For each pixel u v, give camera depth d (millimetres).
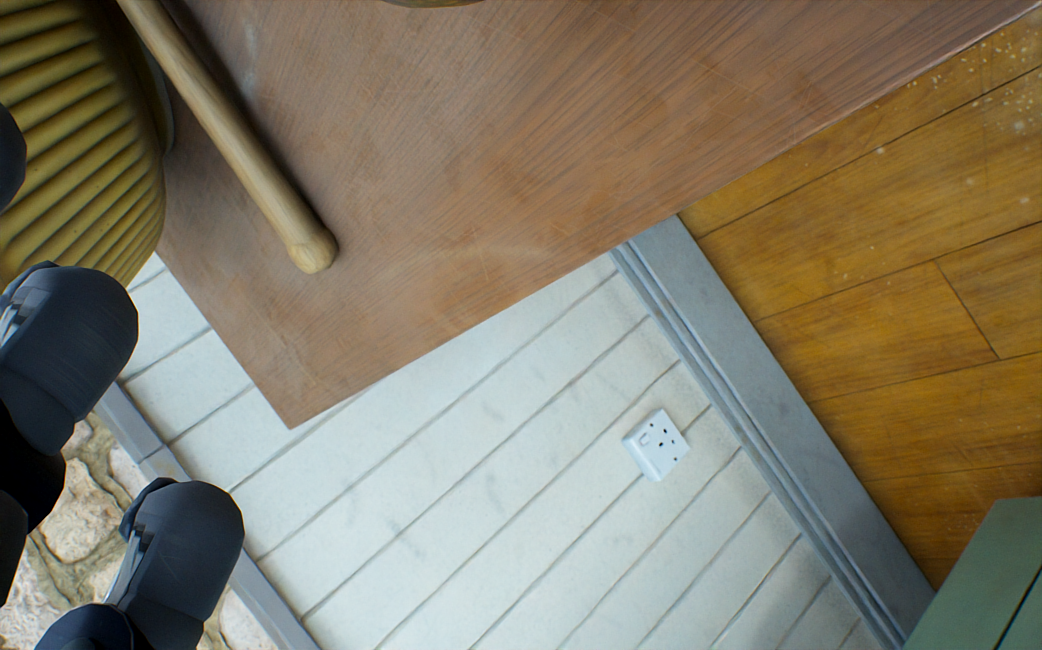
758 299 1558
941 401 1404
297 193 352
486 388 1343
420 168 287
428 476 1267
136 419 1081
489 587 1270
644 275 1515
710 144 199
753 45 177
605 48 205
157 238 403
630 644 1353
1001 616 1089
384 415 1259
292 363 481
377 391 1262
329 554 1178
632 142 215
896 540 1636
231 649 1150
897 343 1402
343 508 1201
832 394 1560
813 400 1601
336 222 350
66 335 90
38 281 93
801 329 1526
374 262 346
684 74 193
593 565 1355
